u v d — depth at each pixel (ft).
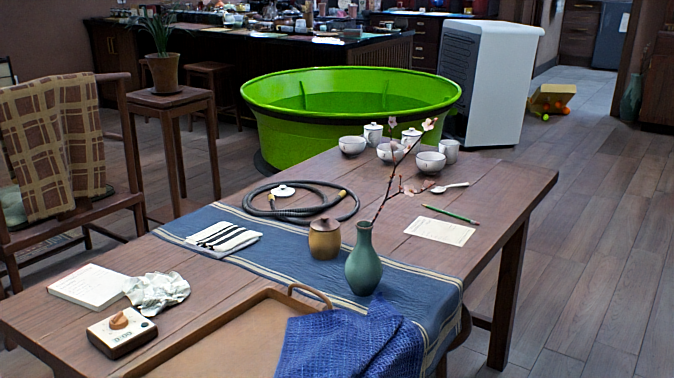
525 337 7.035
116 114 17.138
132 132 8.607
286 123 8.688
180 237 4.367
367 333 3.163
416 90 11.097
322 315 3.264
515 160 13.123
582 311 7.543
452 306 3.631
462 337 4.732
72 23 16.476
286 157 9.145
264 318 3.359
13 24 15.127
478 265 4.022
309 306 3.362
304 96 11.417
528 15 20.329
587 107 17.666
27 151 6.335
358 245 3.493
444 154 5.635
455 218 4.672
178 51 16.420
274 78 11.090
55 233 6.931
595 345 6.884
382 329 3.196
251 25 14.602
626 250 9.097
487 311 7.553
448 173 5.640
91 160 7.034
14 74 15.441
